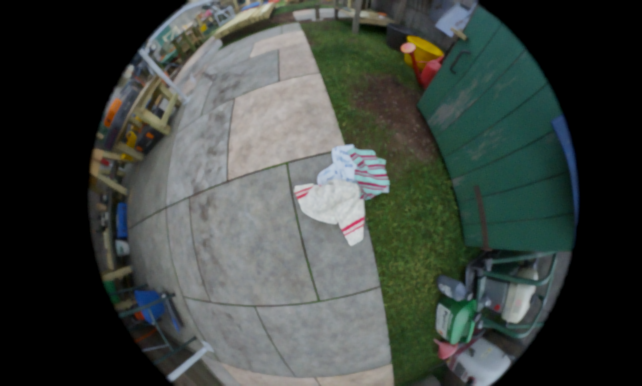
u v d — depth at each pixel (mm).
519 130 151
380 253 526
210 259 505
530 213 160
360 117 616
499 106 189
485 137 297
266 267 510
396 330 464
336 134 599
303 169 571
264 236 530
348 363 426
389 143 598
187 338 373
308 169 571
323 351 443
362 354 438
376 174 544
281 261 516
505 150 230
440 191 556
